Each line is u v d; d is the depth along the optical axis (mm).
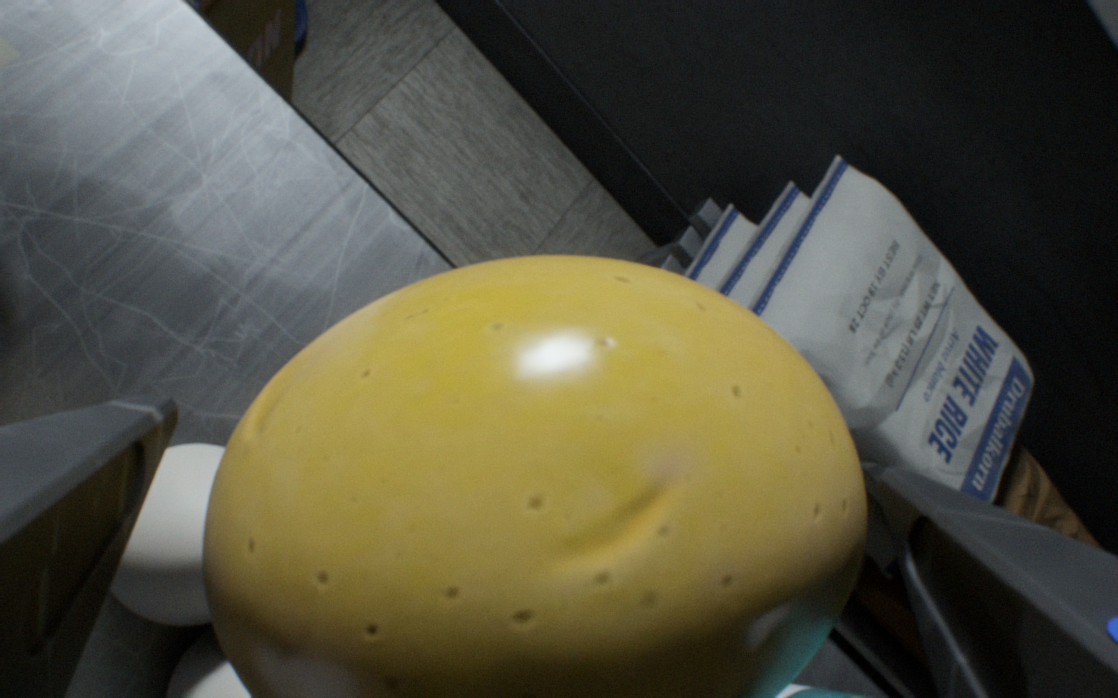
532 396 87
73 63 255
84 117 254
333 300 283
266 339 270
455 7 1369
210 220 267
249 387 265
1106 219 1079
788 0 1084
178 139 266
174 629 245
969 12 984
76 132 252
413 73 1343
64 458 82
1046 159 1062
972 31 998
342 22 1296
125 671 237
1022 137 1058
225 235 269
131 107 261
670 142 1350
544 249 1414
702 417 89
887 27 1045
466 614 83
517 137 1421
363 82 1298
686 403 89
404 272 297
